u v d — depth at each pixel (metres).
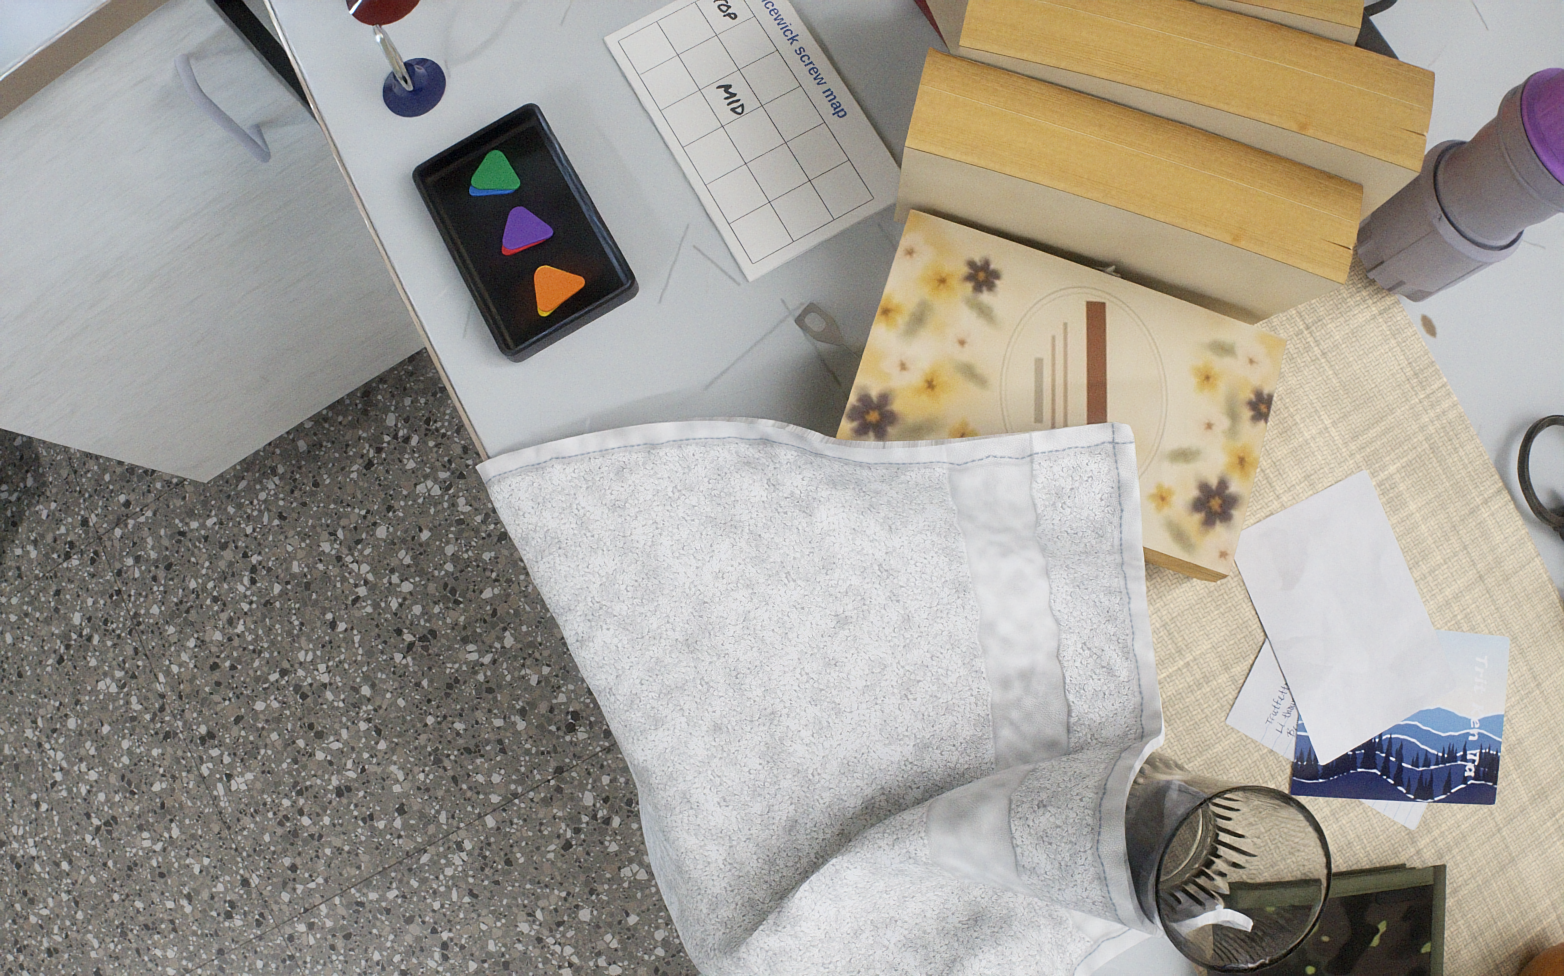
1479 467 0.465
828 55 0.499
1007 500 0.423
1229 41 0.346
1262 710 0.453
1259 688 0.454
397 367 1.371
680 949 1.271
